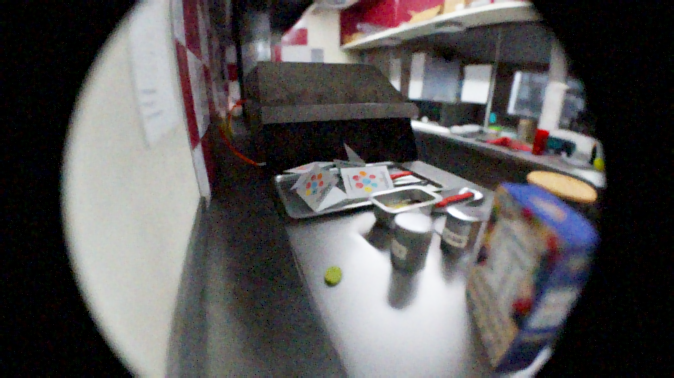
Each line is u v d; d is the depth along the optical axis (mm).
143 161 263
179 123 454
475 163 1696
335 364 281
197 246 427
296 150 885
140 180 248
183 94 500
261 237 536
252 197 730
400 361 283
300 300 376
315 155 921
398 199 632
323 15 3381
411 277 422
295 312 354
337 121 902
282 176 854
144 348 179
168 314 257
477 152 1665
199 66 807
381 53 4001
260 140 965
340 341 311
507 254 271
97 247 149
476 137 1764
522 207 249
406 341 308
